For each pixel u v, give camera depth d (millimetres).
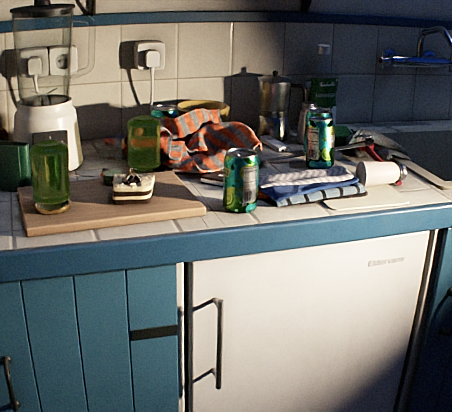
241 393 1365
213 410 1360
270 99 1666
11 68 1543
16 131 1393
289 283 1294
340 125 1881
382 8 1814
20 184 1314
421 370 1505
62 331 1154
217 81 1732
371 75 1872
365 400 1503
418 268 1394
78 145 1449
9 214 1212
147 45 1592
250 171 1217
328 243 1255
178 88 1706
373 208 1294
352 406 1496
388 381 1504
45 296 1118
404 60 1811
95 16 1560
